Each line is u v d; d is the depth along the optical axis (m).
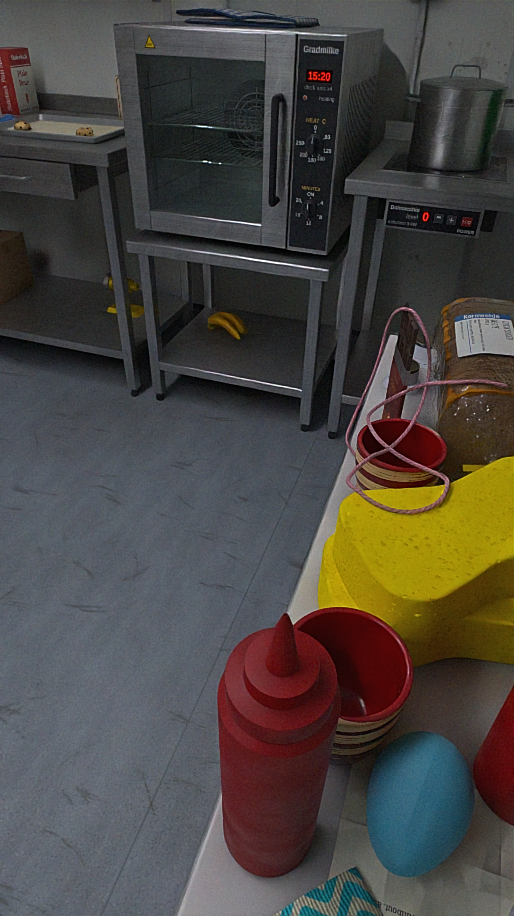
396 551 0.396
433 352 0.730
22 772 1.205
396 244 2.292
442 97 1.565
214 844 0.342
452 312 0.691
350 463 0.629
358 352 2.271
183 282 2.570
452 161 1.640
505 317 0.647
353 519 0.420
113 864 1.081
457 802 0.314
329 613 0.382
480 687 0.426
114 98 2.260
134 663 1.408
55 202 2.667
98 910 1.026
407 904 0.321
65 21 2.198
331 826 0.351
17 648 1.432
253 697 0.236
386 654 0.380
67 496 1.870
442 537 0.408
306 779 0.253
